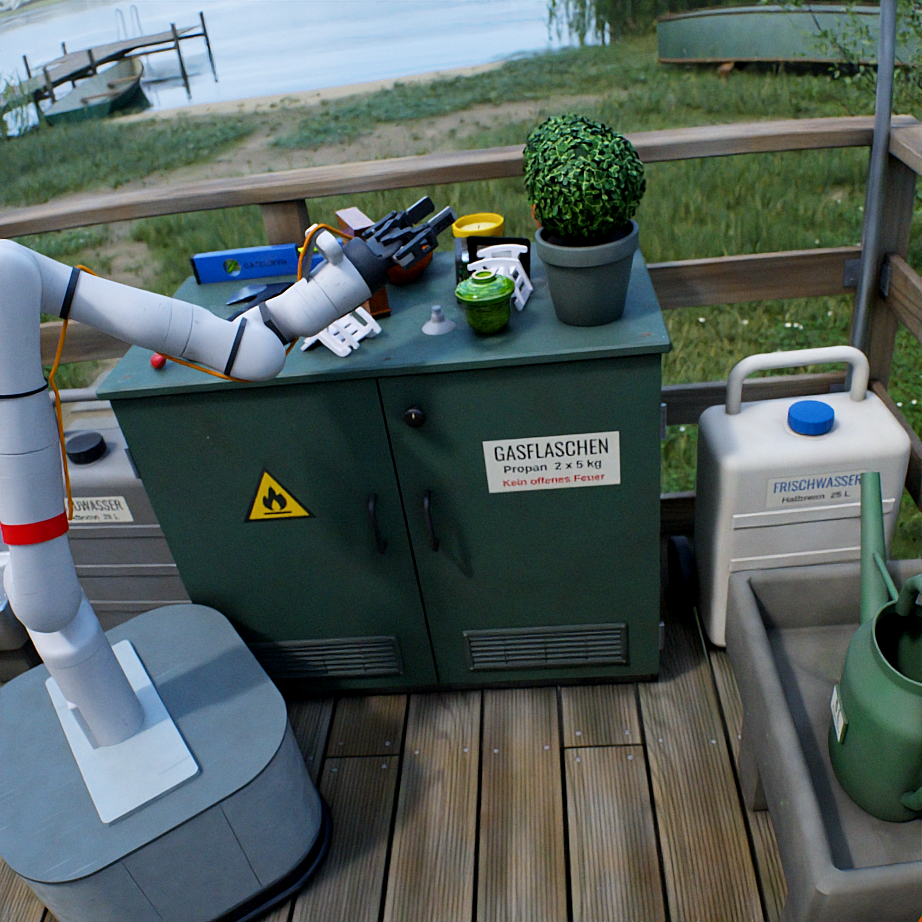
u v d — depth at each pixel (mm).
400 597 1523
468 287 1255
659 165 5992
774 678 1113
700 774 1473
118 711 1251
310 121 8962
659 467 1344
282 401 1299
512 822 1438
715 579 1575
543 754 1543
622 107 7902
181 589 1740
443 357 1248
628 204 1161
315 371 1259
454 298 1422
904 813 1018
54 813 1185
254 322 1133
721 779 1460
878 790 1017
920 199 3502
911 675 1134
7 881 1415
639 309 1306
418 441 1332
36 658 1820
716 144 1469
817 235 4589
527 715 1619
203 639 1456
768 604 1294
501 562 1468
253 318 1144
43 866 1110
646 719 1581
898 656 1134
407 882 1370
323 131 8524
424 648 1595
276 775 1261
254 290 1525
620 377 1255
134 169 8234
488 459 1346
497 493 1384
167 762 1235
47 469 1037
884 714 969
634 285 1381
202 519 1436
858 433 1419
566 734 1573
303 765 1373
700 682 1637
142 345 1054
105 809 1174
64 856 1123
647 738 1547
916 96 7477
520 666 1607
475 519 1416
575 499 1386
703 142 1468
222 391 1292
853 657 1041
